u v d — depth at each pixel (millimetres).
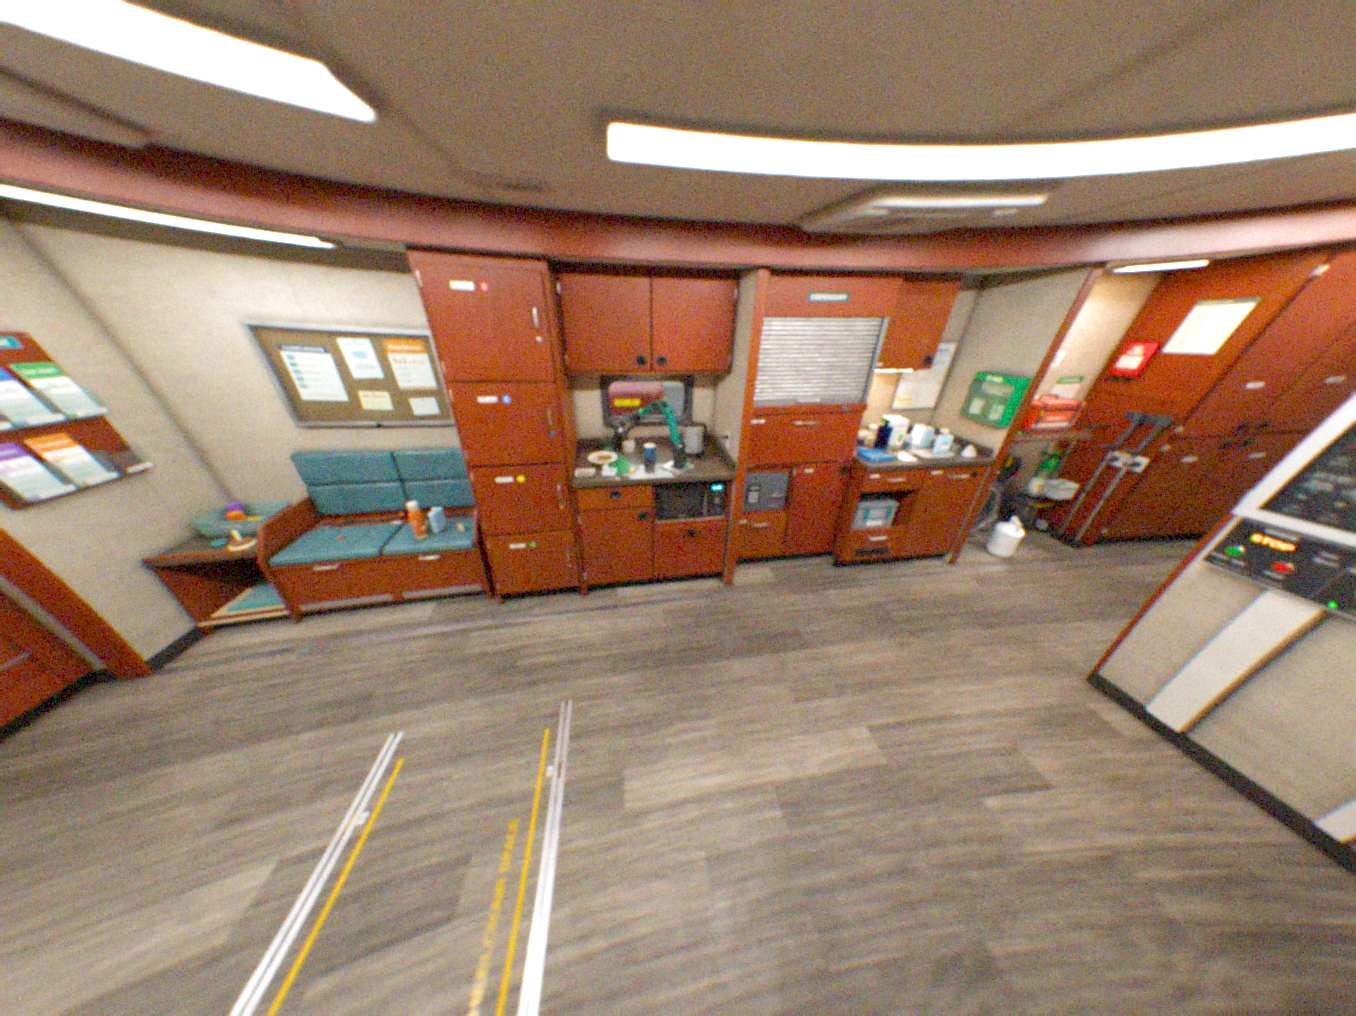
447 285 1698
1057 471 3291
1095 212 1707
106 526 2012
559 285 1975
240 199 1420
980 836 1574
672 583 2762
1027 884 1482
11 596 1898
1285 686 1692
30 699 1951
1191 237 2099
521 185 1207
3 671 1897
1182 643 1888
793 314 2139
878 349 2342
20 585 1868
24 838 1647
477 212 1514
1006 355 2579
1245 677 1752
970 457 2685
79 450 1935
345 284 2105
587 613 2486
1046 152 899
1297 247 2481
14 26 808
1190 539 3532
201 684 2093
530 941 1302
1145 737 1978
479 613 2472
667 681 2066
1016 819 1634
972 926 1382
